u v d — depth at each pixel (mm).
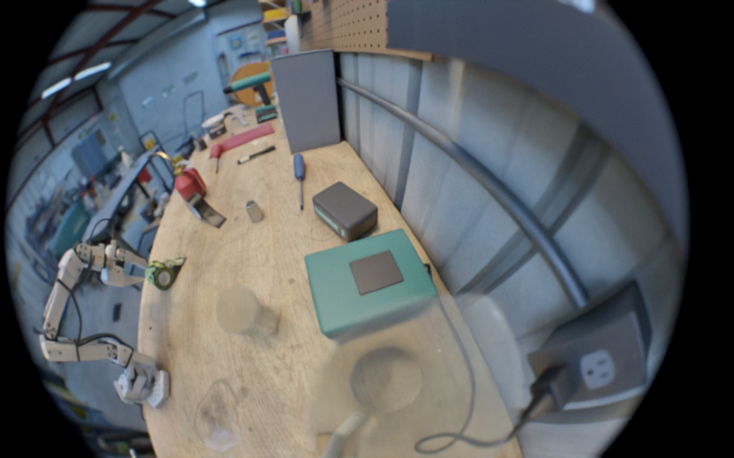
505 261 187
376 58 274
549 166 97
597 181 57
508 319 169
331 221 350
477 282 242
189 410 155
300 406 192
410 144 313
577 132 62
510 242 164
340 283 252
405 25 83
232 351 239
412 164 306
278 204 440
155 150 1297
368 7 179
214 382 201
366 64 315
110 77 1361
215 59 3018
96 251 126
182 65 2700
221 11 2121
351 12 223
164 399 149
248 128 792
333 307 232
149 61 2044
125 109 2480
